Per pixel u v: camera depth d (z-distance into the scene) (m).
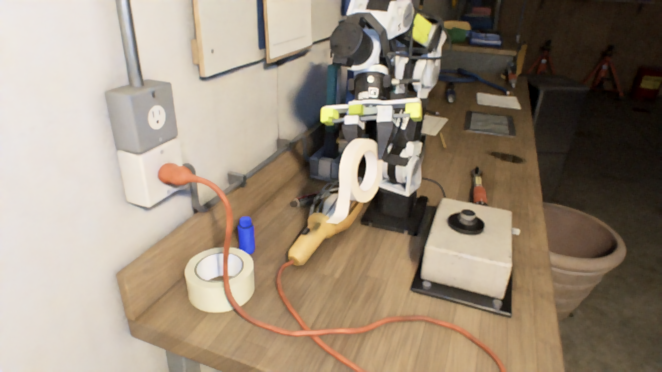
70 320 0.592
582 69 6.128
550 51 6.182
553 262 1.702
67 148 0.536
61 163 0.533
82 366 0.628
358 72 0.706
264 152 1.035
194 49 0.713
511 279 0.794
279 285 0.751
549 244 2.126
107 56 0.565
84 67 0.537
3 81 0.451
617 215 2.906
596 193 3.194
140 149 0.589
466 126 1.596
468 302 0.734
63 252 0.560
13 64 0.457
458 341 0.666
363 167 1.243
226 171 0.892
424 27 0.781
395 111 0.906
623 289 2.213
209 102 0.792
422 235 0.931
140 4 0.599
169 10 0.653
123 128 0.580
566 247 2.082
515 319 0.712
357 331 0.663
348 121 0.706
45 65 0.490
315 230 0.843
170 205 0.744
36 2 0.467
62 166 0.535
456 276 0.754
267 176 1.023
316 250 0.869
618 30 5.789
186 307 0.712
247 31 0.819
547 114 2.605
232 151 0.899
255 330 0.672
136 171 0.606
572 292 1.796
